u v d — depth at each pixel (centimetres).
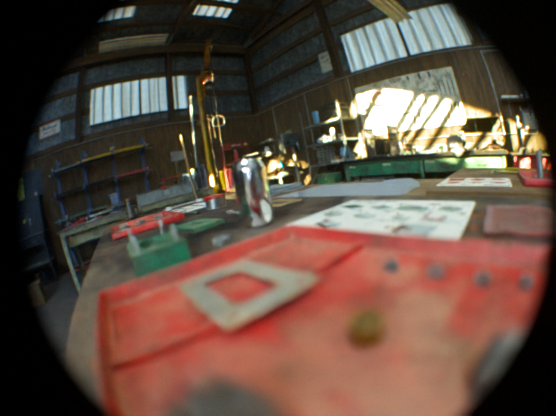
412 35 270.5
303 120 483.8
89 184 323.2
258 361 12.3
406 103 311.3
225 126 548.8
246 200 44.8
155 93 446.1
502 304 10.3
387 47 315.5
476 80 212.6
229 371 11.6
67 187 323.9
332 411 8.0
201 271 27.1
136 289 22.0
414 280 17.4
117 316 18.1
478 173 69.2
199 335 14.8
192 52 482.7
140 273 28.3
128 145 407.9
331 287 19.7
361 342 11.6
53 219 303.2
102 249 52.8
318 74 441.1
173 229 32.2
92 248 366.1
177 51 441.8
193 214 87.0
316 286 20.4
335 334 13.7
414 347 10.6
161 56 434.3
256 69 569.5
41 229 266.3
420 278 17.4
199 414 5.2
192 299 19.6
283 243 34.1
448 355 8.9
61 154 306.1
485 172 69.2
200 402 5.1
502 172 60.8
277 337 14.4
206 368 11.9
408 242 22.1
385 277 19.2
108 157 371.1
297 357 12.2
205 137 496.9
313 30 403.6
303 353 12.5
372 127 371.5
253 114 595.4
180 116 489.7
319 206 57.8
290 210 59.3
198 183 292.9
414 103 302.1
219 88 548.7
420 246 21.1
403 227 31.2
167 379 10.7
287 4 425.2
